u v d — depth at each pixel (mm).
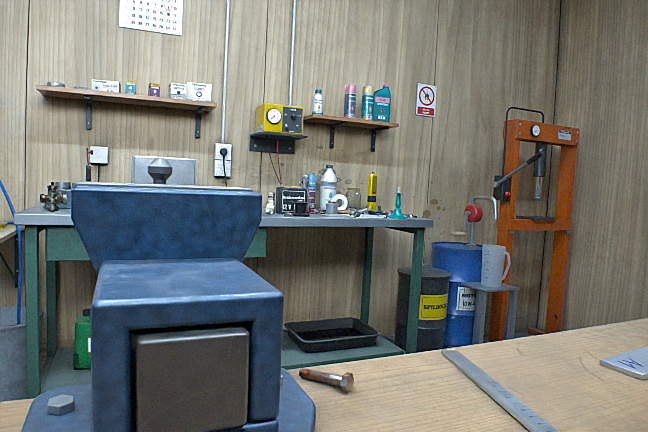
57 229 1633
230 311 217
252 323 225
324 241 2713
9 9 1976
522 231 3366
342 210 2356
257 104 2478
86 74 2129
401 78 2831
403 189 2907
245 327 236
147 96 2074
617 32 2939
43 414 255
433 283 2504
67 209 1826
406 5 2802
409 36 2830
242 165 2474
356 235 2797
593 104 3105
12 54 1998
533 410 328
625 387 371
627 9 2873
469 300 2709
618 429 302
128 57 2197
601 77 3049
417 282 2305
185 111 2329
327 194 2562
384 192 2851
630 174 2864
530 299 3465
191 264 287
